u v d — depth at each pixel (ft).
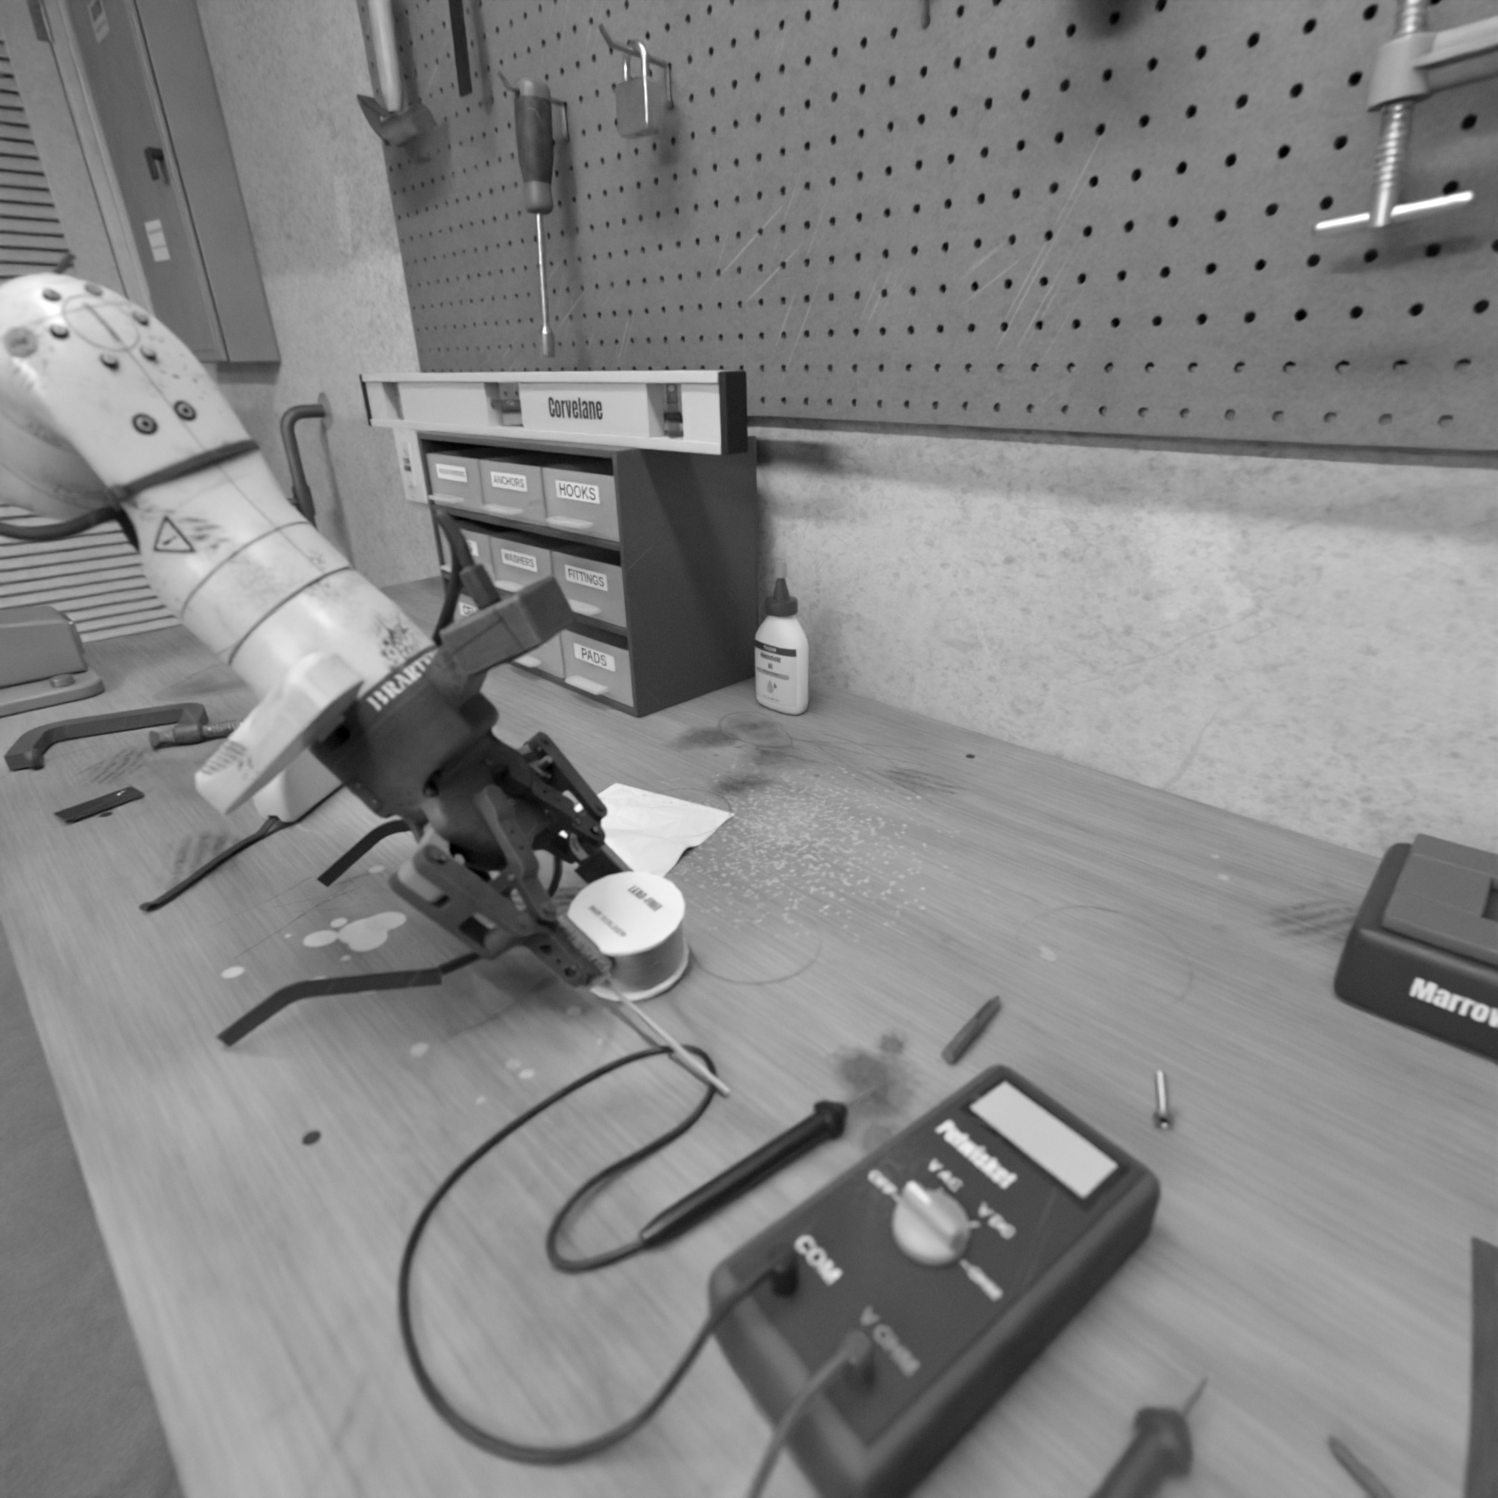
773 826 1.890
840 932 1.539
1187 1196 1.043
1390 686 1.634
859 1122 1.155
